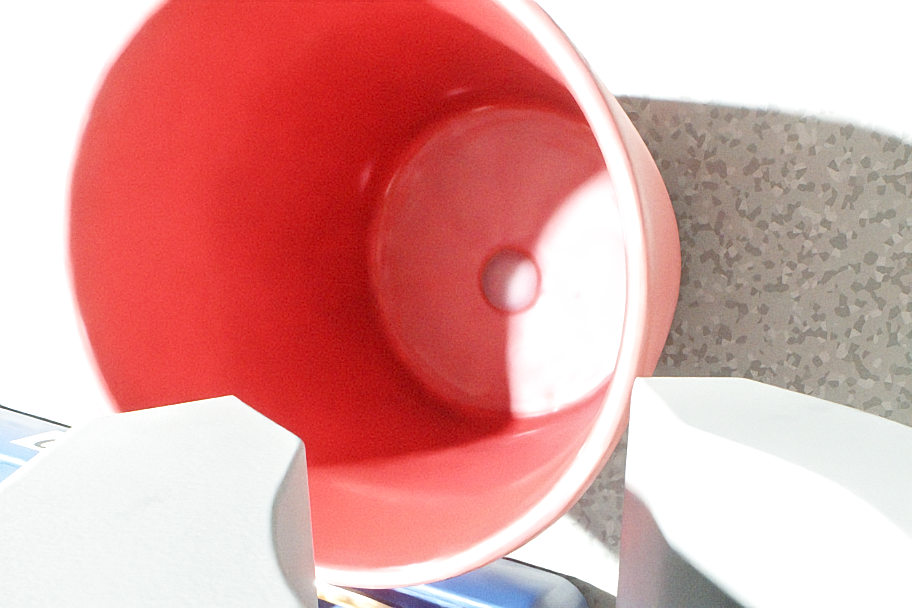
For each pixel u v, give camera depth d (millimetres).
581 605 294
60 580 73
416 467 260
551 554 305
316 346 273
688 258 276
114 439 105
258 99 232
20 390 340
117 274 224
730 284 275
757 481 97
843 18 254
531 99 267
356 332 286
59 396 336
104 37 201
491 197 277
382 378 287
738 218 270
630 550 133
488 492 238
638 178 183
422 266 287
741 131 265
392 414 279
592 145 268
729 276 274
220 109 228
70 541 79
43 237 325
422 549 217
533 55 211
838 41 255
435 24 221
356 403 273
